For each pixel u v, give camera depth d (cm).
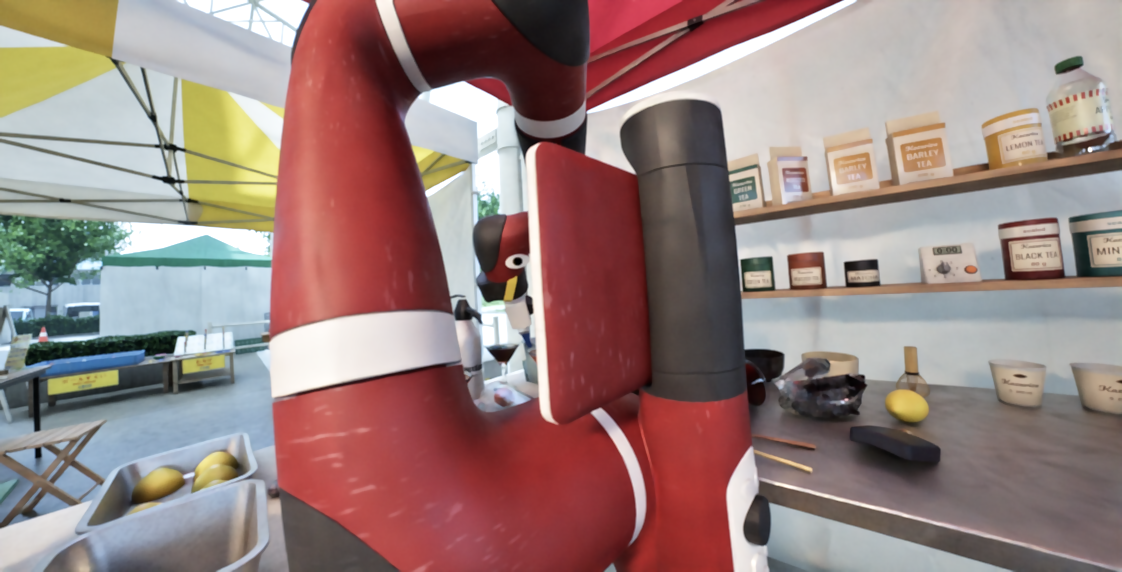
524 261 60.6
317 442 12.5
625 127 23.2
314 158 16.1
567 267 17.1
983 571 66.0
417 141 167.6
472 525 13.4
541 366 16.6
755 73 100.8
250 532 28.3
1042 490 30.6
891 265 79.7
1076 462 34.0
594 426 21.5
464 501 13.8
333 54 18.6
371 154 17.7
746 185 82.3
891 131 63.2
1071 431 40.3
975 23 65.3
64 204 215.9
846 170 67.8
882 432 40.6
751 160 82.6
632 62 127.6
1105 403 43.5
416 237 18.1
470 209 206.0
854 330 85.5
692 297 19.8
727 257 20.1
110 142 159.3
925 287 56.0
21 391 299.0
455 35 22.3
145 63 88.0
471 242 202.7
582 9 24.2
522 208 269.4
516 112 34.3
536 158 16.8
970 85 66.8
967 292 70.1
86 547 22.3
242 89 108.2
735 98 104.3
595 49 142.2
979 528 27.3
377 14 20.4
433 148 175.4
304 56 18.0
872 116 83.7
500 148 270.7
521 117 34.2
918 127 59.4
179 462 44.9
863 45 82.3
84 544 22.3
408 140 22.4
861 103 83.8
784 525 95.7
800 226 94.6
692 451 19.4
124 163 220.9
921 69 76.8
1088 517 26.4
